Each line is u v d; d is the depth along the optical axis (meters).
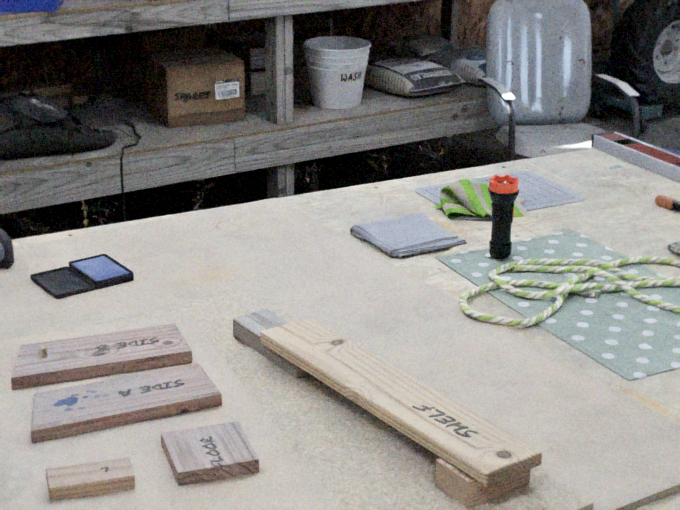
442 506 1.512
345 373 1.720
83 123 5.000
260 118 5.082
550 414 1.748
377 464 1.601
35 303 2.091
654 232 2.453
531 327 2.042
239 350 1.905
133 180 4.692
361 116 5.140
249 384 1.802
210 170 4.850
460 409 1.620
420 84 5.328
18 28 4.272
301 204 2.595
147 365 1.810
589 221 2.509
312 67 5.171
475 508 1.508
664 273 2.259
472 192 2.533
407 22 6.380
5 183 4.434
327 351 1.786
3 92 5.144
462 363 1.893
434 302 2.103
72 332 1.926
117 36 5.344
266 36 4.927
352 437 1.664
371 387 1.680
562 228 2.471
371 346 1.946
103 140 4.645
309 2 4.832
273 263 2.261
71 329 1.936
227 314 2.027
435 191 2.667
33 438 1.612
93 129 4.671
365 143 5.194
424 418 1.598
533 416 1.742
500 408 1.763
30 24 4.289
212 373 1.801
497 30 5.182
